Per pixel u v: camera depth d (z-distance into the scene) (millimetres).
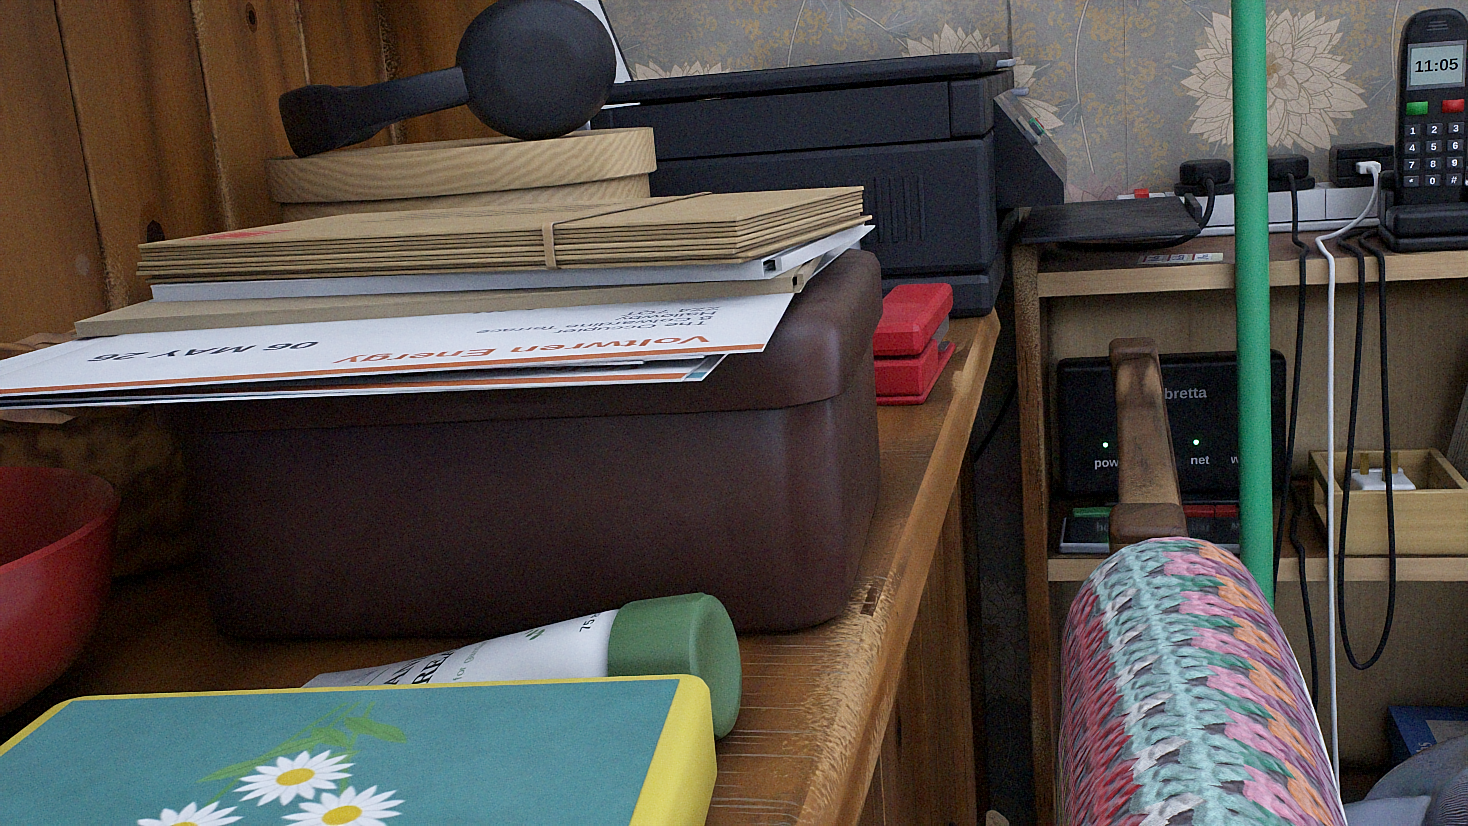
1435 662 1315
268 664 437
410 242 438
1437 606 1303
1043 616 1147
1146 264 1083
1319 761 370
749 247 403
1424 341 1249
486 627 438
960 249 907
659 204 475
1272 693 386
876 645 423
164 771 280
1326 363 1272
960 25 1297
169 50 782
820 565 420
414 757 277
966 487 1330
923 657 764
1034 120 1132
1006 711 1451
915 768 769
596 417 415
